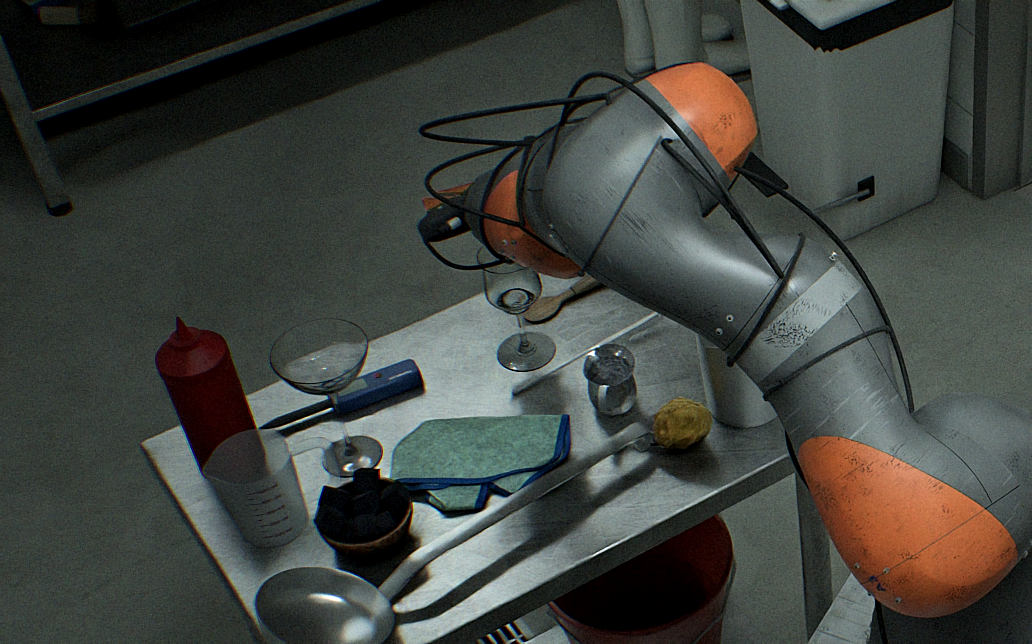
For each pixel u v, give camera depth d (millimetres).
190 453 2306
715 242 1683
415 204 4035
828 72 3635
